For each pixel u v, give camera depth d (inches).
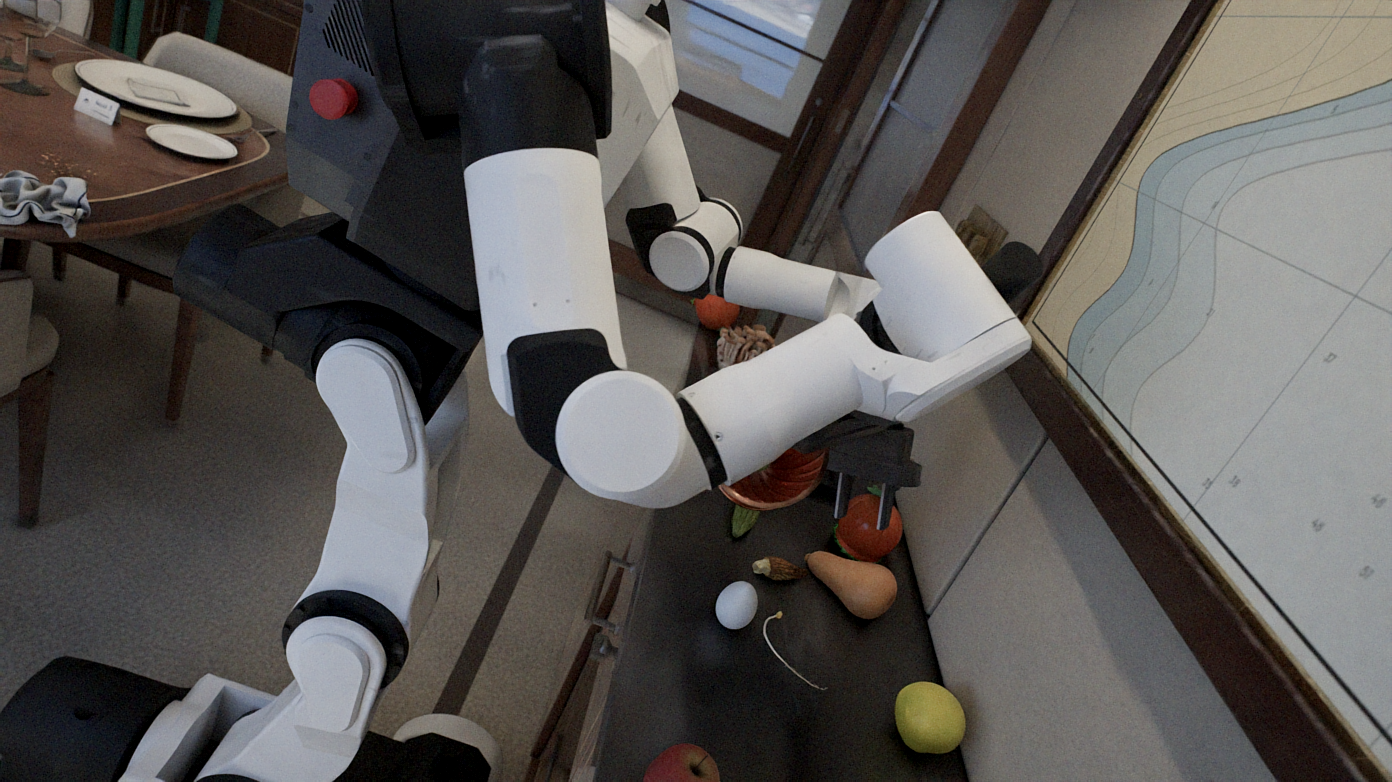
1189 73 38.72
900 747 35.03
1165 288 33.68
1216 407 28.11
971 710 36.22
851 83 140.80
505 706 71.51
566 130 21.85
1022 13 65.26
